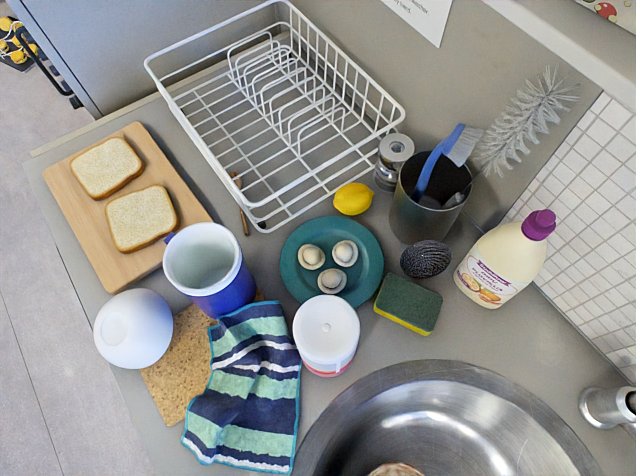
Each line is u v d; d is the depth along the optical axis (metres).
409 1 0.551
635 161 0.409
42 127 1.993
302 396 0.586
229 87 0.857
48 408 1.426
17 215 1.775
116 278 0.655
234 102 0.838
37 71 2.166
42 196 0.746
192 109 0.832
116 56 0.793
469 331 0.622
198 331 0.627
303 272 0.662
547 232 0.447
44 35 0.697
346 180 0.748
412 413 0.710
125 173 0.730
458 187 0.640
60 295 1.609
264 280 0.665
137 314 0.552
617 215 0.459
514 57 0.461
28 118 2.021
